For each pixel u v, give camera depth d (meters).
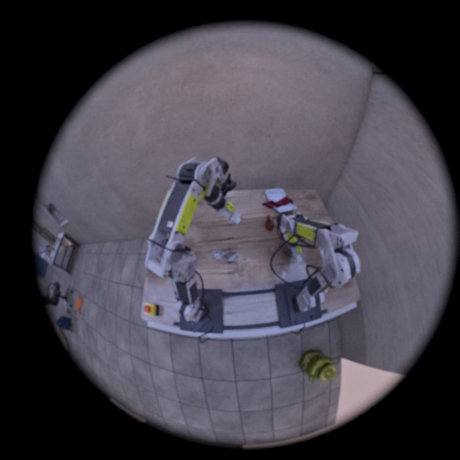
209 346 0.941
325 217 0.845
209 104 0.492
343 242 0.216
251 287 0.610
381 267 0.574
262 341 0.974
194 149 0.755
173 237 0.230
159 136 0.597
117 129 0.398
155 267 0.224
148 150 0.658
